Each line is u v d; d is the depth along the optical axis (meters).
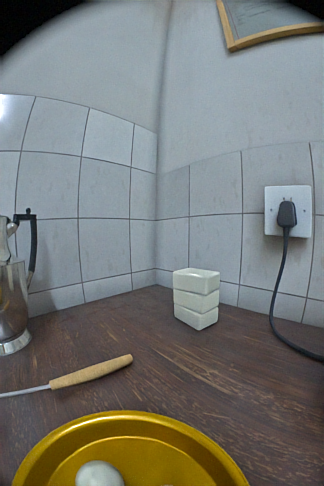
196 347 0.227
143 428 0.097
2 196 0.182
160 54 0.347
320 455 0.059
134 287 0.488
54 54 0.120
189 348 0.224
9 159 0.171
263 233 0.306
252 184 0.301
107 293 0.419
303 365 0.166
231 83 0.263
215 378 0.168
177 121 0.397
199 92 0.326
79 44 0.146
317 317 0.253
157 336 0.253
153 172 0.473
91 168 0.325
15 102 0.124
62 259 0.315
